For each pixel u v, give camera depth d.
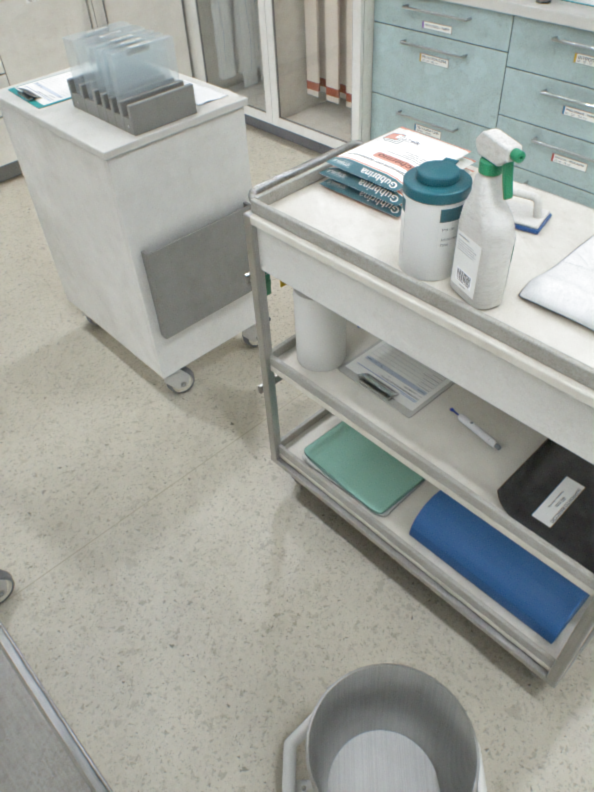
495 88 2.587
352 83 3.016
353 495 1.666
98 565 1.761
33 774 0.582
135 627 1.629
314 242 1.187
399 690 1.229
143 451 2.049
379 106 3.073
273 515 1.855
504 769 1.361
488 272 0.978
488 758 1.378
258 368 2.304
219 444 2.056
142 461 2.019
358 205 1.289
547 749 1.384
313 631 1.602
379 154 1.309
